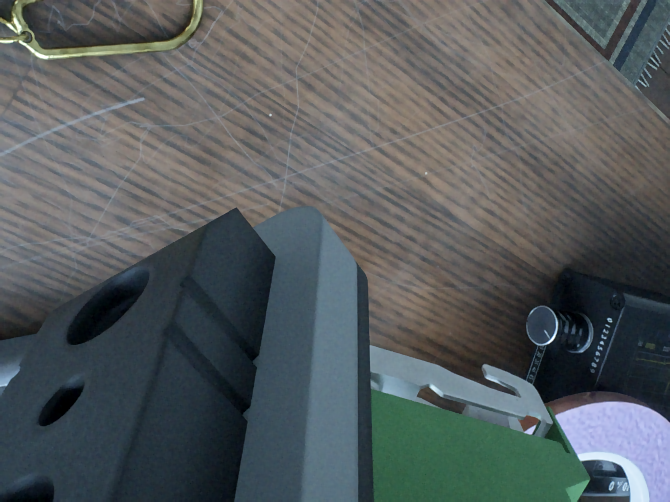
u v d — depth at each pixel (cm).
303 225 5.4
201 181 19.4
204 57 18.7
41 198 17.6
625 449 24.1
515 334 25.9
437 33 21.8
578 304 25.3
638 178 27.2
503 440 6.9
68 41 17.2
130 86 18.0
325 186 21.1
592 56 24.9
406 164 22.3
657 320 24.7
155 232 19.1
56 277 18.1
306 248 5.0
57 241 18.0
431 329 24.0
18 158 17.2
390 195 22.2
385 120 21.6
